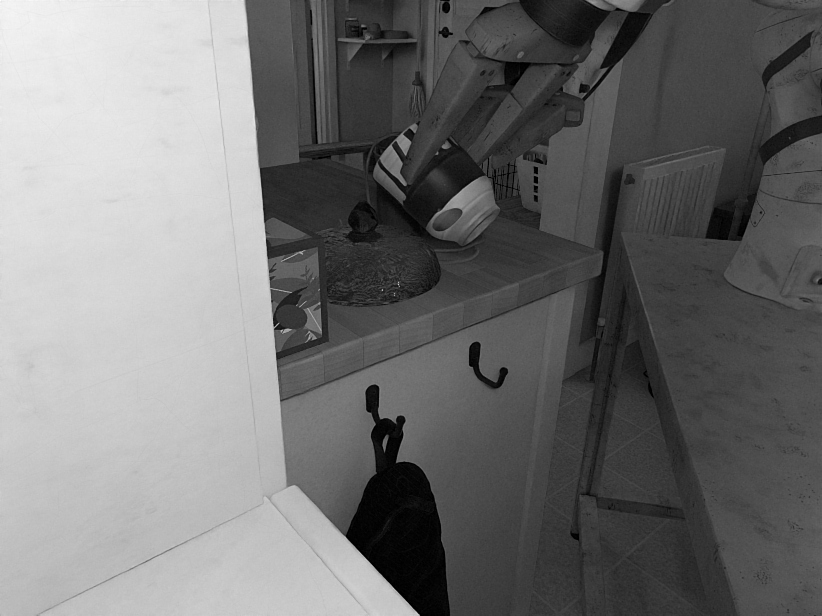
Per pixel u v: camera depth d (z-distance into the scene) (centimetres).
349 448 58.3
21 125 20.2
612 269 194.0
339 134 432.4
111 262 23.6
